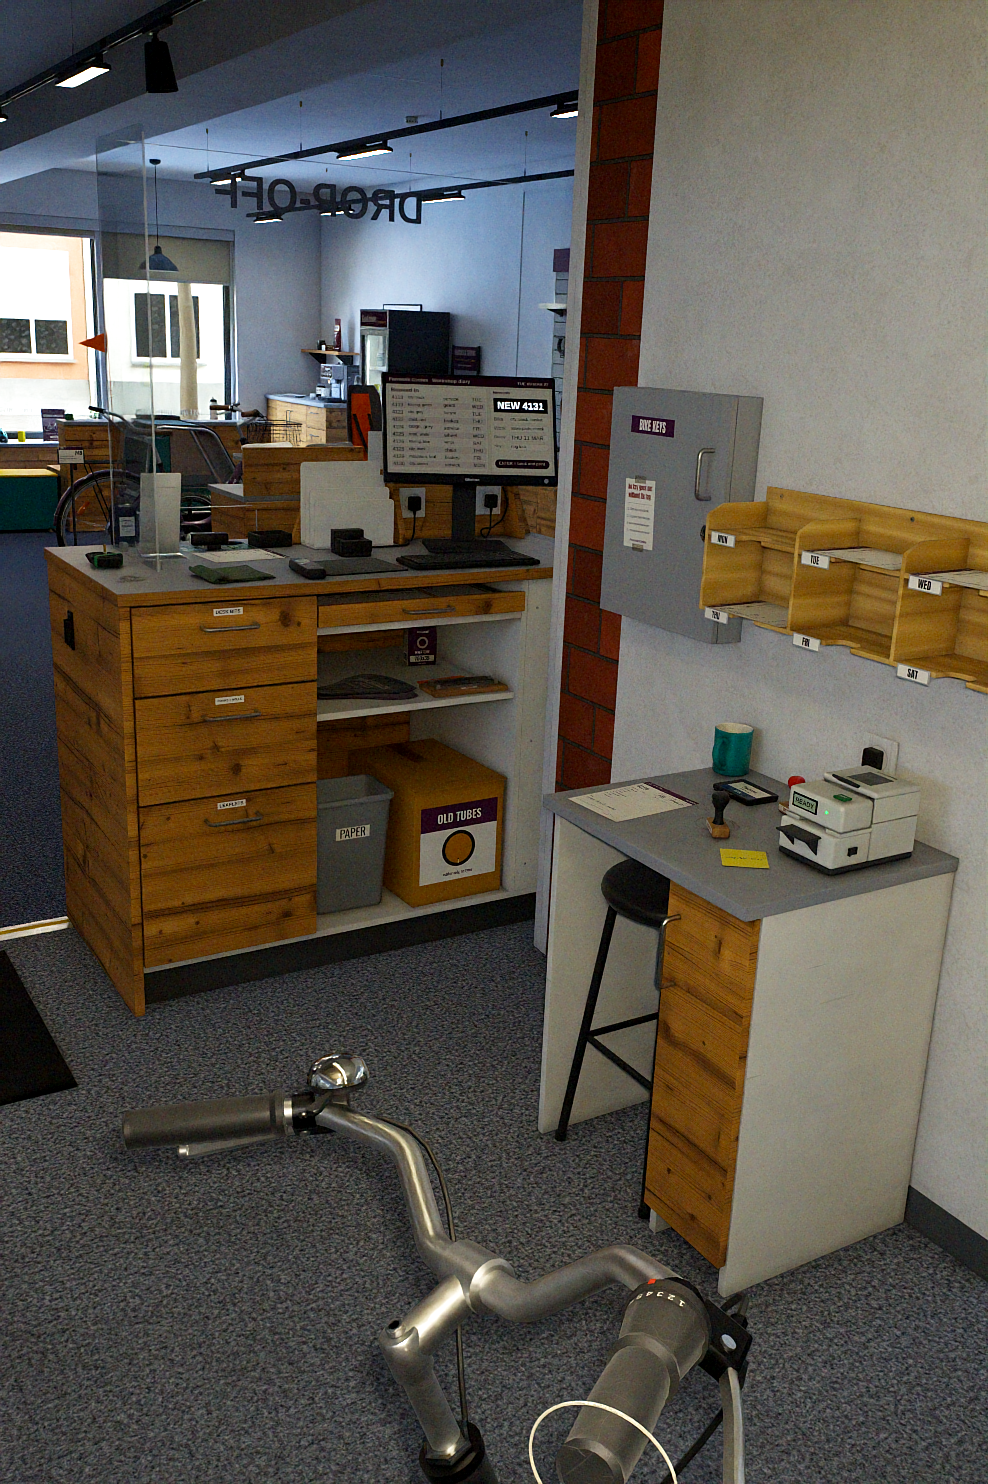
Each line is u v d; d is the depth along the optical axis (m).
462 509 3.770
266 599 3.129
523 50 6.135
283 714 3.229
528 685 3.605
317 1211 2.569
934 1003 2.475
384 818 3.557
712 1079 2.305
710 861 2.328
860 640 2.412
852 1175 2.485
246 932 3.336
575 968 2.769
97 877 3.417
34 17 5.903
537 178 8.512
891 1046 2.442
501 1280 0.903
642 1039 2.926
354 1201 2.602
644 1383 0.654
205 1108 1.088
